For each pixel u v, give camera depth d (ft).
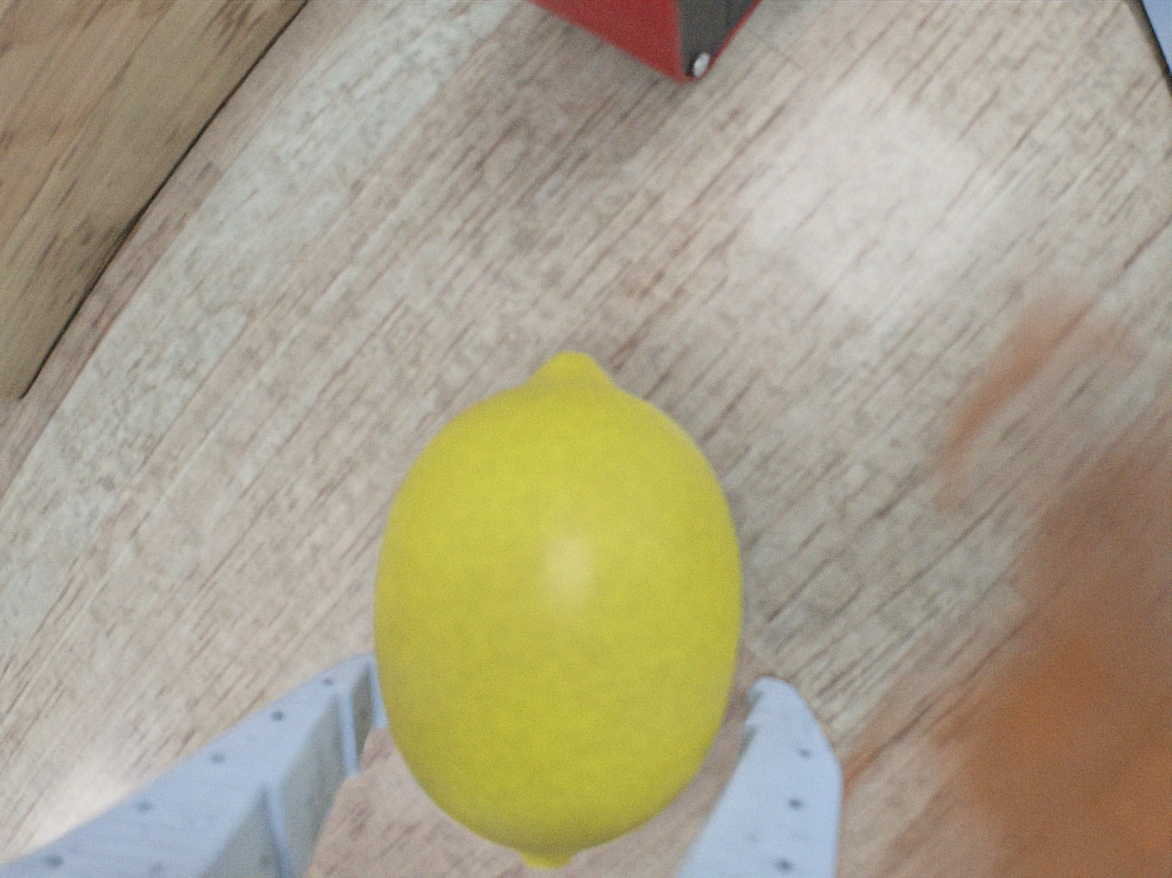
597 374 0.316
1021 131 0.360
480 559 0.232
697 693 0.243
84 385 0.471
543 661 0.221
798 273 0.382
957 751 0.356
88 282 0.464
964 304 0.365
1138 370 0.345
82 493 0.469
